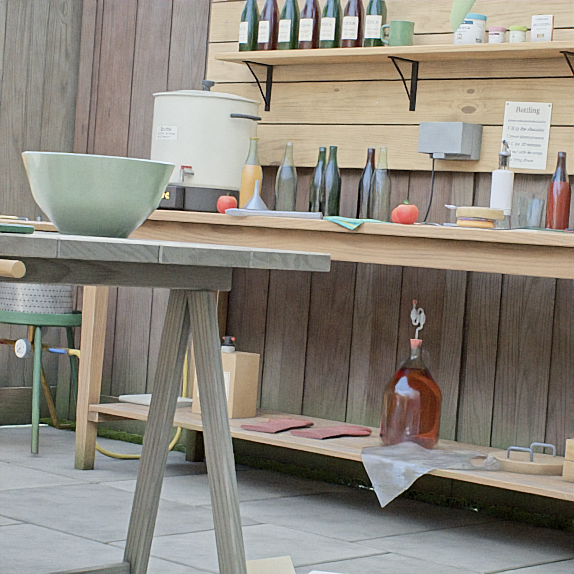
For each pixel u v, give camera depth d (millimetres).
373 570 3977
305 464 5530
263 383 5685
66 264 2460
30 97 6263
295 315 5587
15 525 4228
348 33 5233
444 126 4992
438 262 4324
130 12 6215
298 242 4663
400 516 4807
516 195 4999
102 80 6319
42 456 5520
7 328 6243
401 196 5294
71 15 6380
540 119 4878
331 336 5474
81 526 4283
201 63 5944
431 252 4340
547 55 4810
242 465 5632
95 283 2505
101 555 3921
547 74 4871
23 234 2172
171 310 2723
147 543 2792
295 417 5290
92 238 2328
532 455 4340
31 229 2183
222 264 2451
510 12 4970
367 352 5374
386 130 5280
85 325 5262
